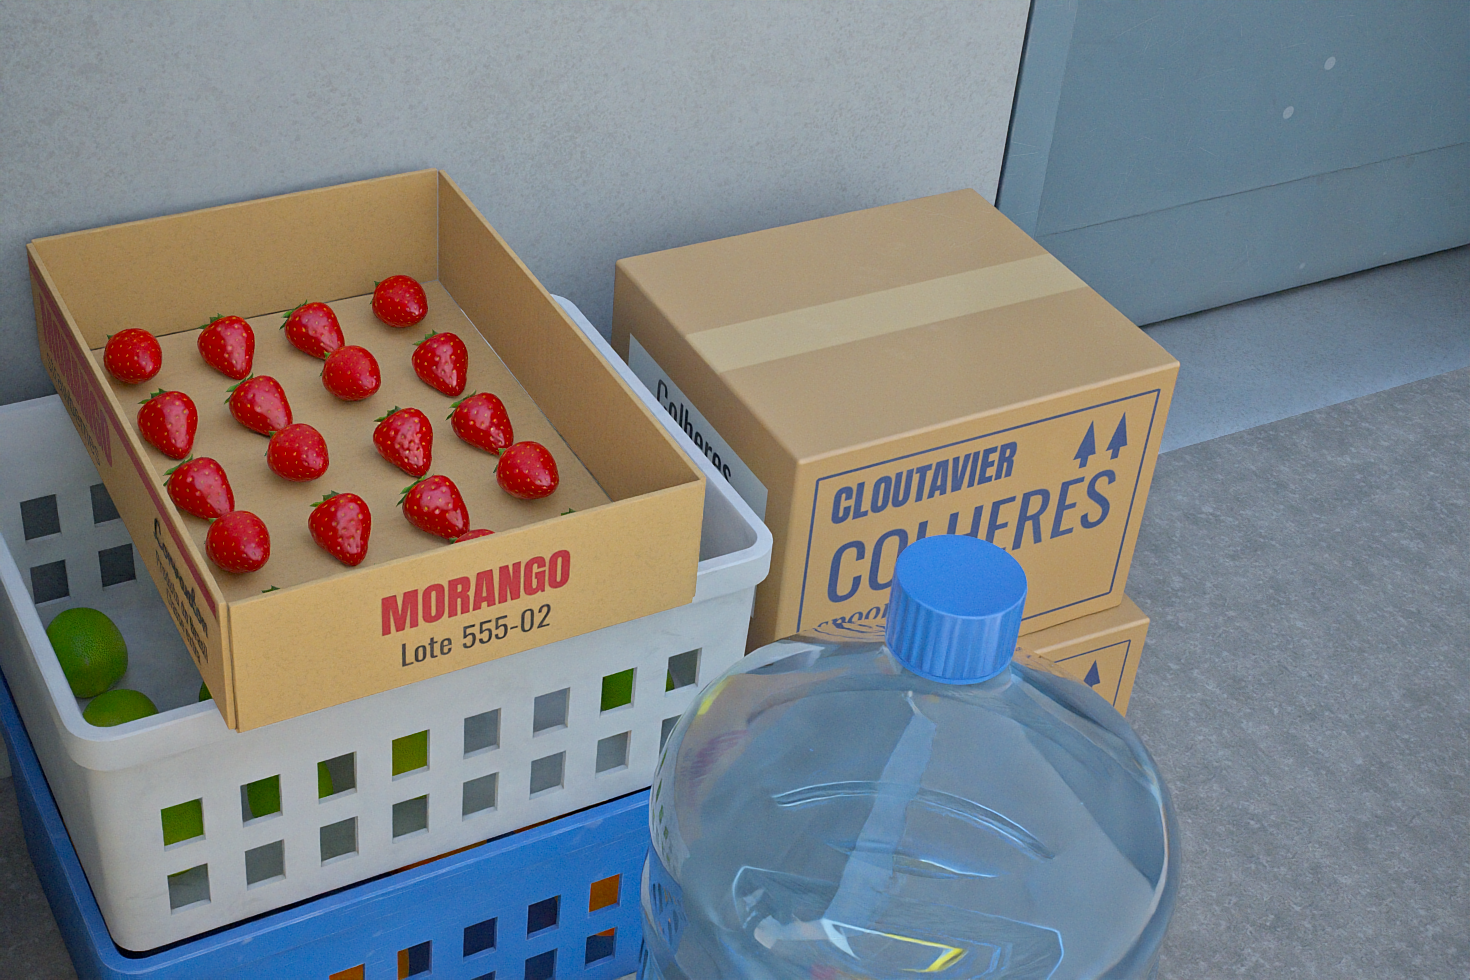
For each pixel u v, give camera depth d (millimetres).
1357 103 2035
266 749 1112
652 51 1405
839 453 1241
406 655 1077
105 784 1075
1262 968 1441
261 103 1287
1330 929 1474
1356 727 1644
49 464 1285
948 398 1292
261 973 1207
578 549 1094
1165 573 1778
